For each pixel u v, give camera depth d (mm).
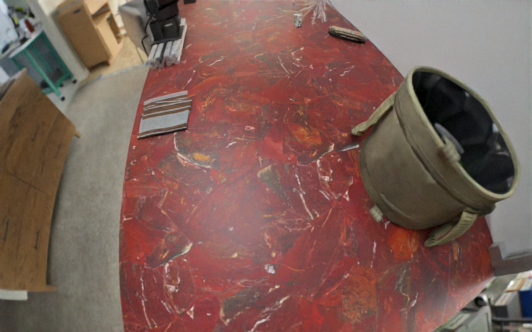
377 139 309
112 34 1816
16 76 682
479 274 250
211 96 470
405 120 229
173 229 318
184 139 408
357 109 458
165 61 556
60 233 1005
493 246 260
